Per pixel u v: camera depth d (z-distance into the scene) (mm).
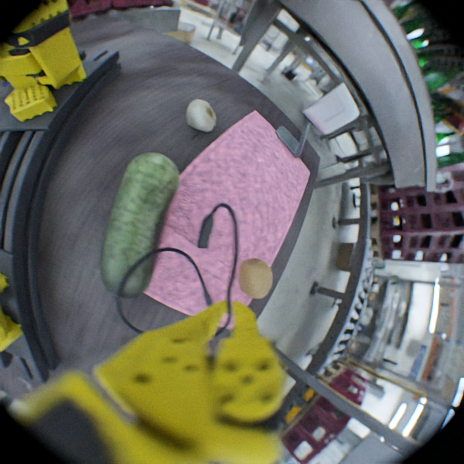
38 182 55
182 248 147
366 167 702
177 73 147
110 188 115
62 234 82
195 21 786
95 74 62
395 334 1434
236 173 183
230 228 175
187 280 147
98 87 81
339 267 1587
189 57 156
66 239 85
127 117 118
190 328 60
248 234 186
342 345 967
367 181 737
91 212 103
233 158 182
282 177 225
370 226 1148
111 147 112
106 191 112
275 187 215
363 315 2472
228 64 996
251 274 140
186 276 147
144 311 122
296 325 1179
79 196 95
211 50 901
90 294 93
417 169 299
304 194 257
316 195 1393
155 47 119
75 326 73
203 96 170
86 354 69
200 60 168
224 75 192
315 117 150
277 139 230
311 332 1346
